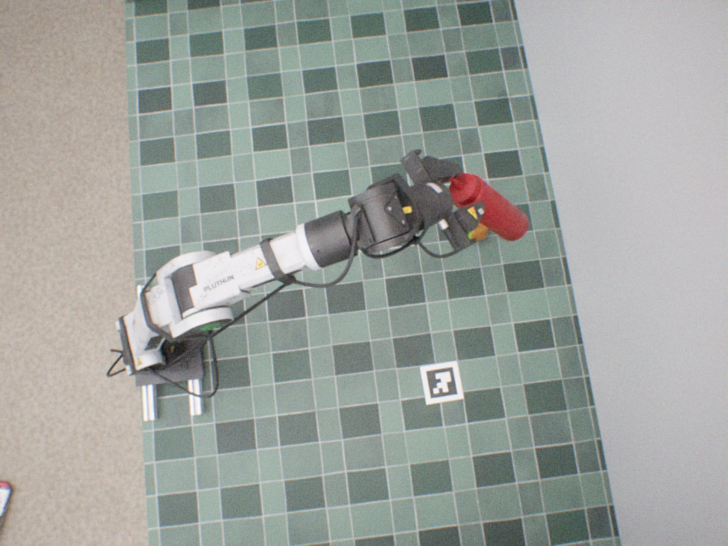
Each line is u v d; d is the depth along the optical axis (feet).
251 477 3.320
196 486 3.312
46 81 6.757
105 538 5.748
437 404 3.393
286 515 3.277
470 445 3.345
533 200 3.636
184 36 3.886
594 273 3.169
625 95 2.583
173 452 3.350
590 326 3.313
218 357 3.457
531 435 3.353
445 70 3.819
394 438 3.357
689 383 2.347
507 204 2.811
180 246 3.595
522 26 3.820
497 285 3.530
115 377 6.066
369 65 3.830
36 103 6.702
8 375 6.078
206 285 2.151
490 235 3.593
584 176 3.142
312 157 3.704
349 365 3.442
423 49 3.851
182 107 3.782
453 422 3.372
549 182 3.658
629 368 2.879
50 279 6.281
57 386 6.052
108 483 5.854
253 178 3.680
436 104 3.771
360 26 3.889
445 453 3.337
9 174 6.529
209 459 3.341
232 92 3.800
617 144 2.719
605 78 2.753
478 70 3.817
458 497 3.289
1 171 6.537
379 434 3.362
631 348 2.832
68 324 6.181
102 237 6.371
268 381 3.427
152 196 3.662
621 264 2.832
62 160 6.556
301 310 3.510
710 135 2.019
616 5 2.554
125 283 6.266
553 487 3.295
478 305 3.507
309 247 2.044
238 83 3.813
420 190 2.213
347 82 3.807
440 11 3.907
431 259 3.566
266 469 3.328
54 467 5.888
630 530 3.078
